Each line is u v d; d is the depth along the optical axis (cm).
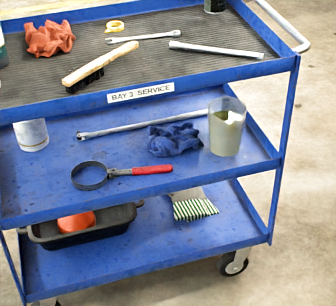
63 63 135.4
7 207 141.4
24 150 159.8
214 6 153.9
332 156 232.9
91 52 139.5
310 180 221.3
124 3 154.6
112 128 165.0
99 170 152.0
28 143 157.3
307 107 262.8
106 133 164.3
